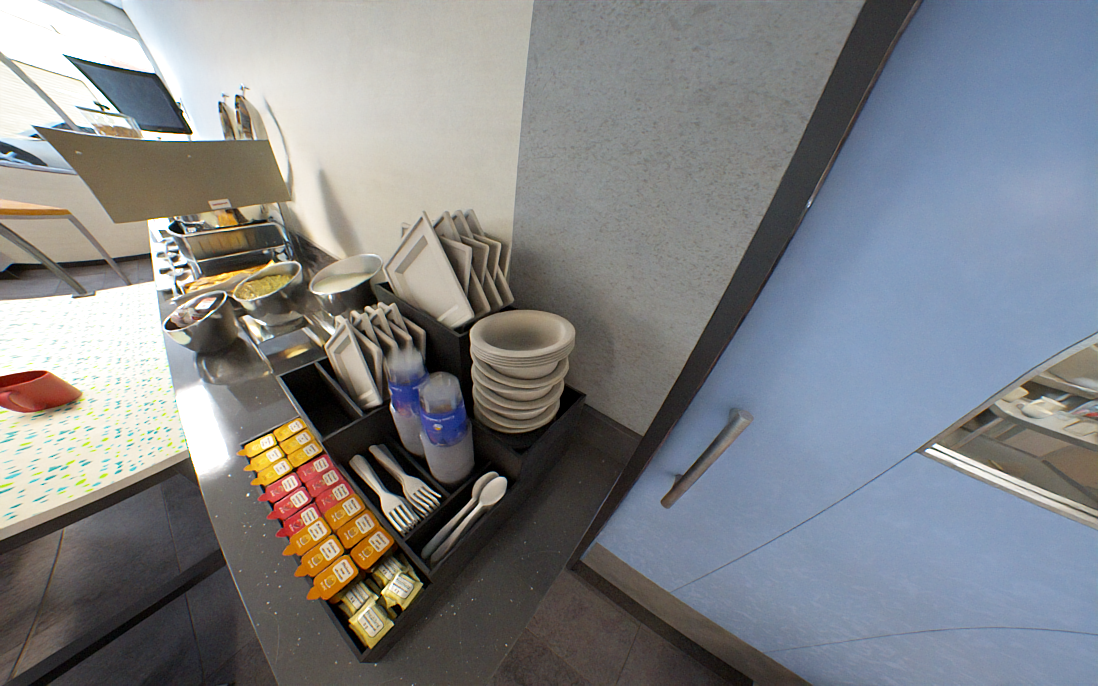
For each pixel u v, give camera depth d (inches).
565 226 18.15
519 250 21.22
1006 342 10.14
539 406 16.11
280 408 22.92
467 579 15.55
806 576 21.44
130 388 27.33
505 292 18.90
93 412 24.05
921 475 13.97
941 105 8.70
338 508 14.70
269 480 15.46
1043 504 11.27
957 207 9.58
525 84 15.40
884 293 12.20
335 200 36.43
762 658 30.15
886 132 9.91
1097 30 6.92
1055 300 8.94
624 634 38.18
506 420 16.82
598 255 17.73
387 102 22.63
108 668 26.07
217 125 65.42
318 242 47.47
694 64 10.97
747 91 10.45
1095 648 12.56
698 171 12.80
